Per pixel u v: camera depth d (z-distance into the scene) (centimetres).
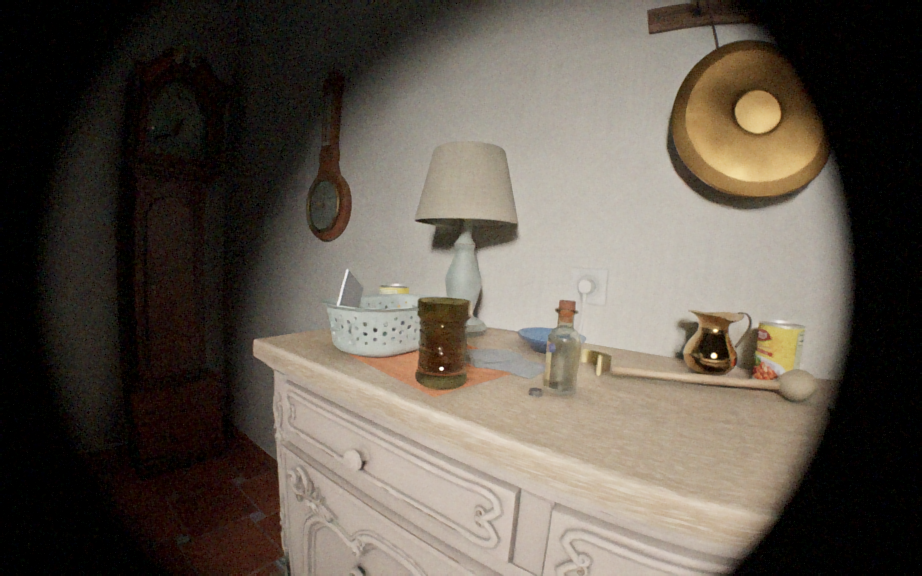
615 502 29.4
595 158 80.3
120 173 160.3
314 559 65.0
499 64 94.2
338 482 57.8
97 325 159.2
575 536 33.2
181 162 164.2
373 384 49.6
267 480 171.4
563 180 85.0
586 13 79.2
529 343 70.3
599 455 33.0
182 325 173.7
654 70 71.3
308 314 153.2
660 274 72.9
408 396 46.0
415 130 113.1
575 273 83.2
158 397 162.8
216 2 186.0
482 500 40.4
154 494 145.9
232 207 200.3
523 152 91.1
